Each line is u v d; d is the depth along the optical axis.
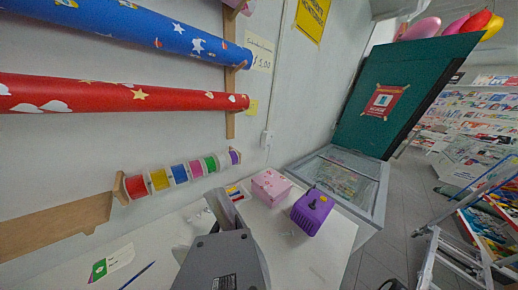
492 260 1.192
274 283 0.356
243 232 0.127
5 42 0.192
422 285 0.855
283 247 0.442
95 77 0.260
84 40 0.234
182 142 0.435
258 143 0.726
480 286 0.894
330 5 0.631
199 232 0.457
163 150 0.406
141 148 0.364
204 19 0.335
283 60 0.581
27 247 0.227
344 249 0.457
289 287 0.351
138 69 0.295
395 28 1.606
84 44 0.236
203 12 0.327
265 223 0.516
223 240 0.115
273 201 0.544
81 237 0.360
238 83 0.480
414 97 1.073
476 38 0.824
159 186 0.350
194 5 0.311
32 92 0.186
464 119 4.157
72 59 0.234
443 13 1.961
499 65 3.555
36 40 0.206
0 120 0.215
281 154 0.984
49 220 0.269
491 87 3.718
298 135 1.043
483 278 0.935
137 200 0.418
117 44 0.260
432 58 0.963
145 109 0.284
